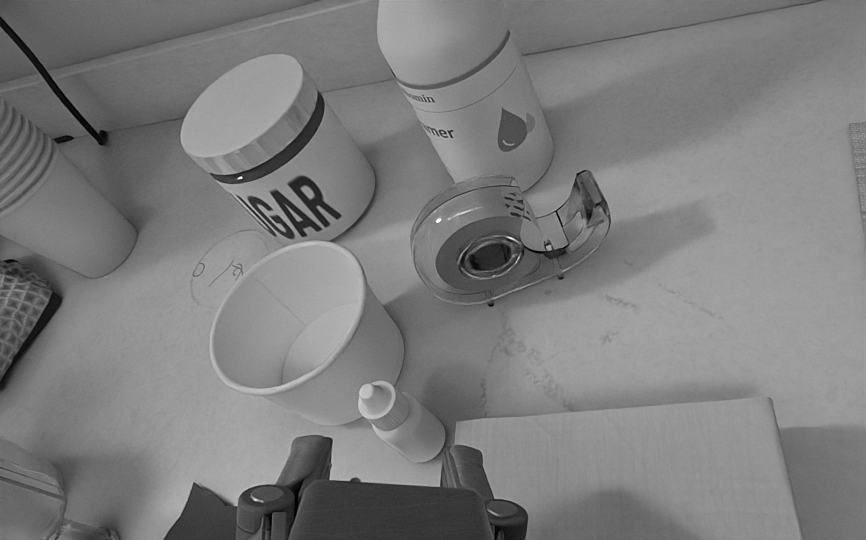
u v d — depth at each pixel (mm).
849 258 290
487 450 268
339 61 497
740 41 387
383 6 307
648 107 386
